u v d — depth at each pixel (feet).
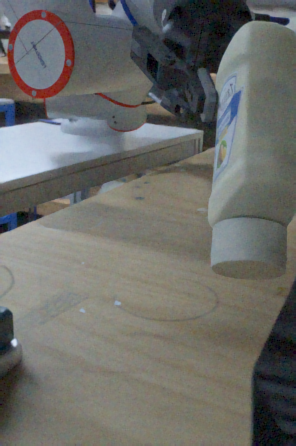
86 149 3.731
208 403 1.299
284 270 1.040
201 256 2.183
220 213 1.061
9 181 2.893
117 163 3.704
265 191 1.006
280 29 1.109
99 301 1.784
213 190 1.128
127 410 1.263
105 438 1.168
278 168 1.008
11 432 1.170
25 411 1.241
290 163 1.026
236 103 1.093
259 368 0.649
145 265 2.078
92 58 1.715
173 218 2.623
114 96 2.059
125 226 2.490
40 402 1.276
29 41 1.710
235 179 1.021
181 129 4.676
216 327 1.650
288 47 1.095
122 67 1.860
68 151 3.649
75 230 2.416
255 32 1.101
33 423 1.203
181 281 1.954
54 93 1.704
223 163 1.098
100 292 1.847
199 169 3.611
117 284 1.911
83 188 3.445
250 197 1.012
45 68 1.701
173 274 2.009
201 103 1.257
